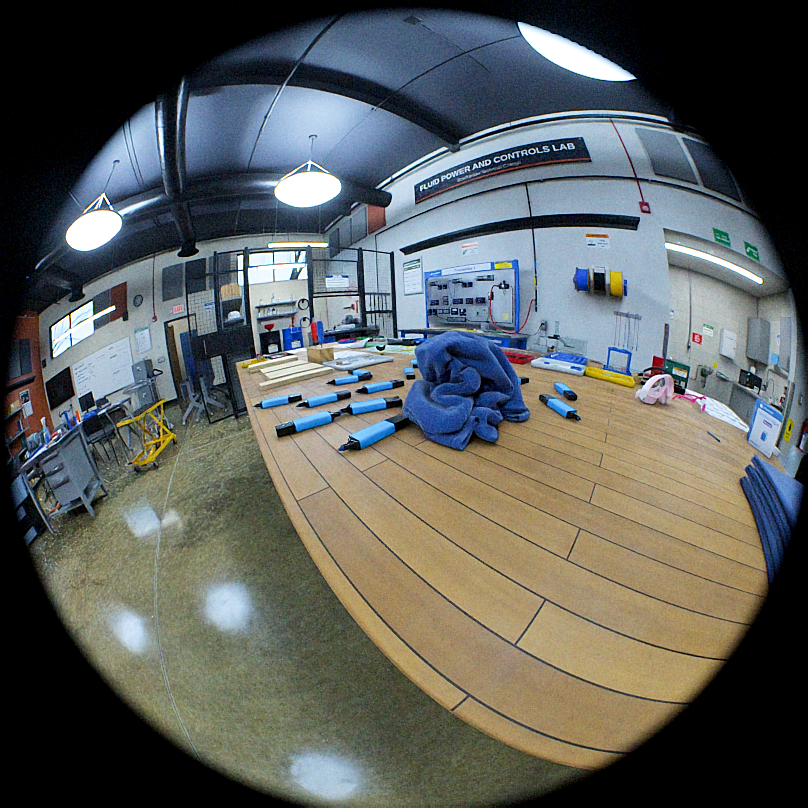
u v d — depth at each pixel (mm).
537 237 2038
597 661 53
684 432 266
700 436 236
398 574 149
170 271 3080
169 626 380
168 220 1775
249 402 555
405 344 1477
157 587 538
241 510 1292
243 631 558
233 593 726
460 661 83
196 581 705
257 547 1035
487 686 64
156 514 1038
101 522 646
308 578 906
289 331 5511
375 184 3438
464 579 141
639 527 137
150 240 2054
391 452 312
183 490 1374
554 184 1515
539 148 1304
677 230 684
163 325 3470
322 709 322
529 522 182
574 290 1987
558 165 1316
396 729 273
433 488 241
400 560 161
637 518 147
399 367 831
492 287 2431
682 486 154
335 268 5627
